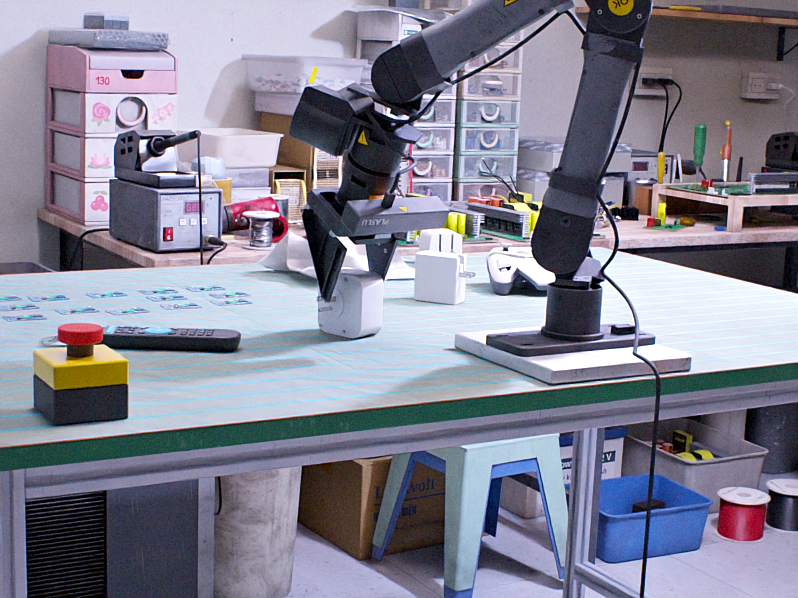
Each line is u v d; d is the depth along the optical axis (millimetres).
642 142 3708
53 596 2300
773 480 3428
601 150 1485
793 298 2011
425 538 3154
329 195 1594
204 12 3028
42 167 2909
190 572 2404
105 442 1183
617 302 1918
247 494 2726
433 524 3159
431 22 3049
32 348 1496
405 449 1350
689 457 3548
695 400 1540
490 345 1523
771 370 1568
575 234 1502
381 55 1514
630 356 1500
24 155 2885
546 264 1514
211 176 2435
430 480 3132
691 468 3398
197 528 2396
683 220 3060
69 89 2713
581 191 1487
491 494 3142
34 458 1154
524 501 3372
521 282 1984
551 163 3207
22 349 1489
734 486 3480
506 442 2822
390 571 3011
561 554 2919
